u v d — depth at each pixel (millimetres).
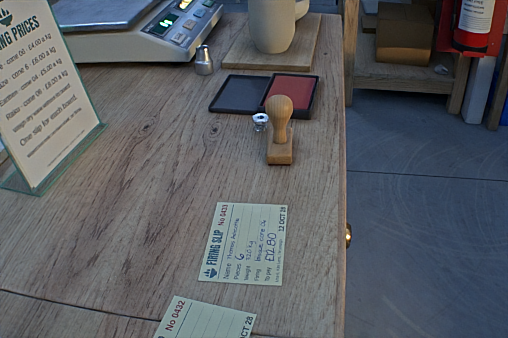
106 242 427
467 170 1687
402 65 2059
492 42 1694
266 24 706
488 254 1332
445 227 1446
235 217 447
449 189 1602
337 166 507
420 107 2099
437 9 2509
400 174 1689
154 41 721
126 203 473
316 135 561
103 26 708
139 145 563
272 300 365
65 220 454
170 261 404
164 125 599
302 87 639
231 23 927
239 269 392
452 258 1334
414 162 1747
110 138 580
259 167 513
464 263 1313
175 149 551
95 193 489
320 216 443
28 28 477
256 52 757
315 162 515
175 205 467
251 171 508
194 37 772
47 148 510
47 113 510
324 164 512
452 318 1157
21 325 347
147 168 522
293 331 339
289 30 721
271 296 368
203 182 496
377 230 1458
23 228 446
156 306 364
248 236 425
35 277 391
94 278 390
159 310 360
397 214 1513
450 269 1300
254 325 346
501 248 1347
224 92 661
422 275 1291
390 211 1527
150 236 431
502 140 1846
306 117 588
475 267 1296
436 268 1308
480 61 1775
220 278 385
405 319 1172
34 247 423
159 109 636
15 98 463
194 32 787
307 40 794
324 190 475
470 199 1550
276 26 707
